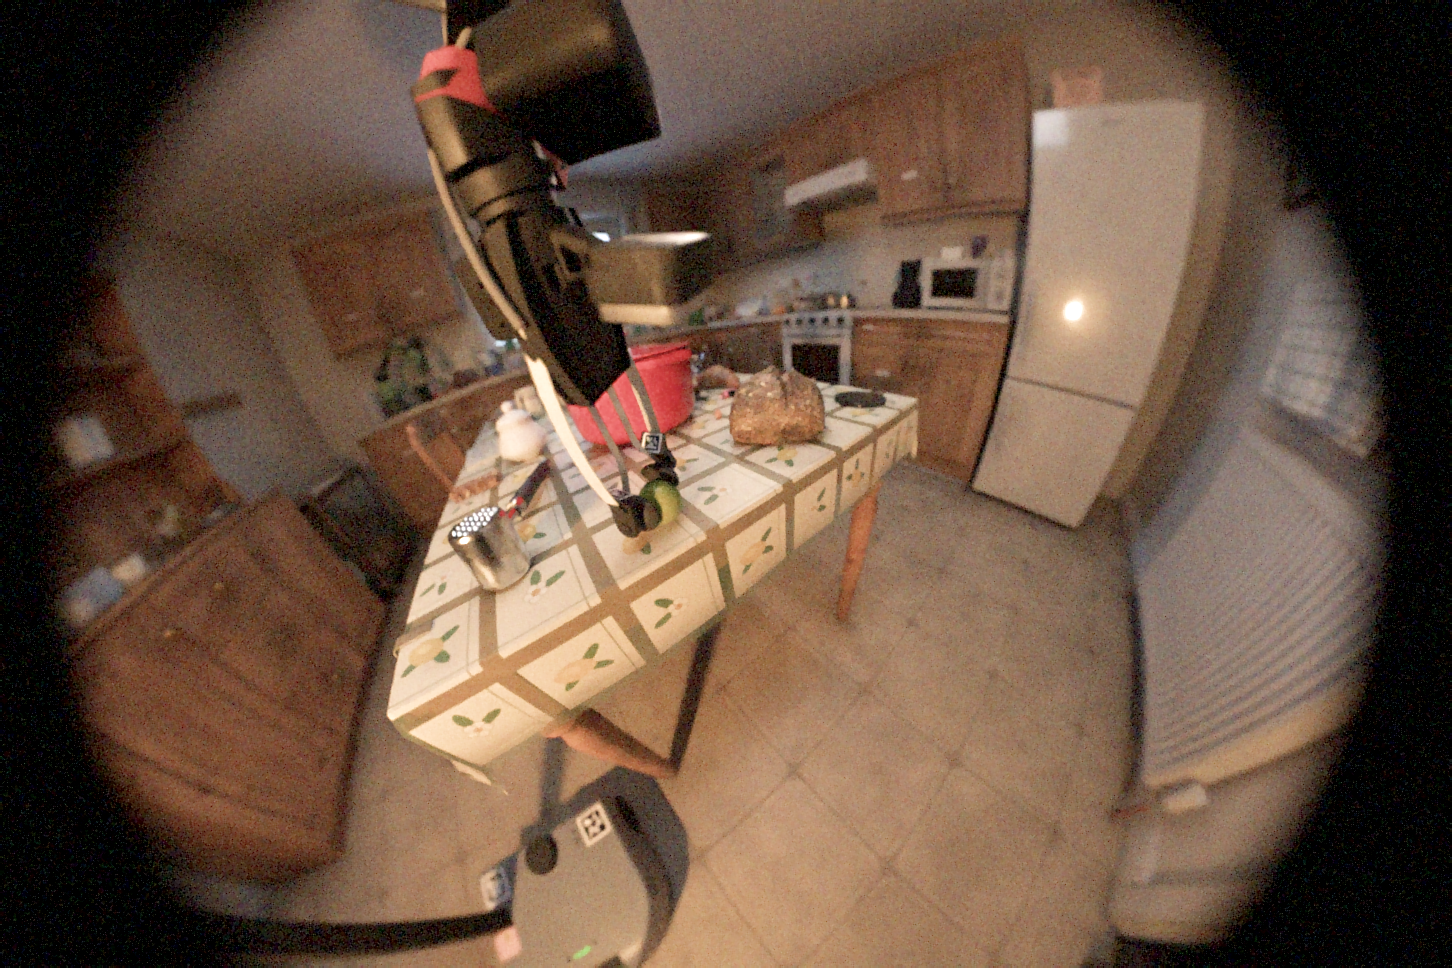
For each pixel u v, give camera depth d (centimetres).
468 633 18.4
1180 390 56.9
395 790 47.3
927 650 74.3
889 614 87.7
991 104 53.8
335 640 68.5
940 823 38.7
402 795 46.7
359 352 121.1
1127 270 43.6
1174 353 56.4
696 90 101.9
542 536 28.4
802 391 35.6
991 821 35.0
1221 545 24.6
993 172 71.4
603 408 41.0
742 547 28.9
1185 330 49.0
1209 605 23.8
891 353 137.0
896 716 61.6
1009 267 85.5
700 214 217.8
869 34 58.3
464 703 15.6
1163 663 31.1
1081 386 72.1
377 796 44.3
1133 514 79.4
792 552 120.0
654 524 24.3
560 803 52.5
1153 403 71.5
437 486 163.7
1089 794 29.1
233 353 60.5
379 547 138.9
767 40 68.3
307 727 41.0
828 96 107.7
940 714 58.6
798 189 136.0
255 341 75.6
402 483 148.0
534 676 18.9
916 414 49.6
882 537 118.1
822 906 31.6
